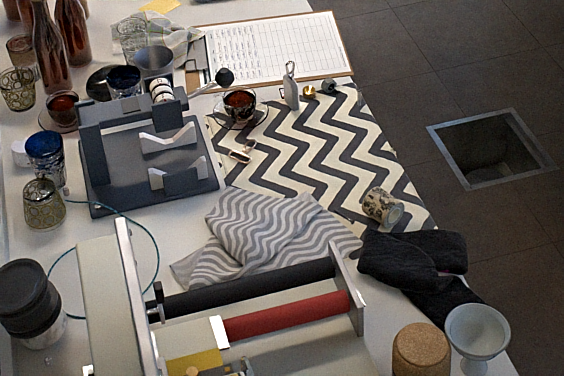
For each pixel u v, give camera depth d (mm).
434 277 1464
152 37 2029
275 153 1758
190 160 1743
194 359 1227
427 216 1608
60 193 1717
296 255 1560
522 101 3172
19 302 1379
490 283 2589
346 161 1728
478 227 2750
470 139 3162
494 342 1341
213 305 1401
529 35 3456
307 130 1802
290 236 1585
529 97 3185
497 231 2733
